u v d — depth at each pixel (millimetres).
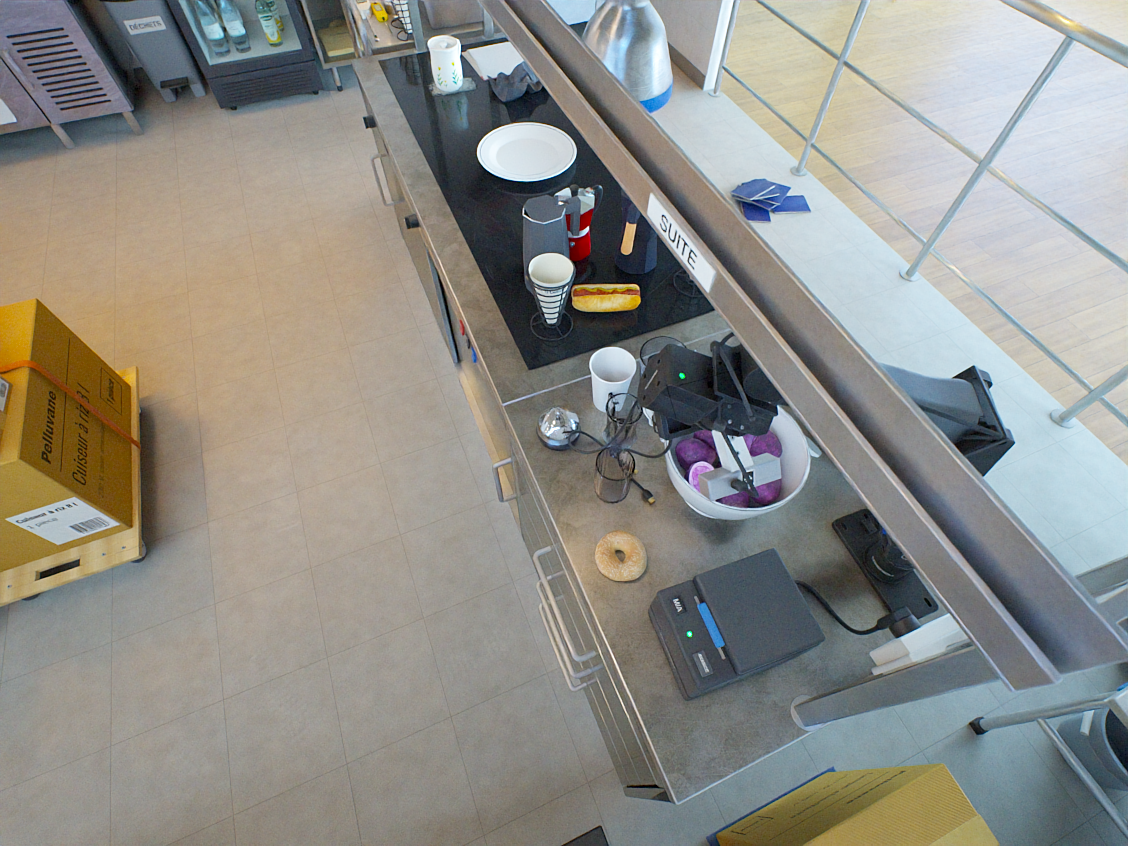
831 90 2670
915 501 306
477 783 1526
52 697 1630
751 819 1427
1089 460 2089
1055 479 2044
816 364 359
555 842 1459
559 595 1275
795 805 1337
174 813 1484
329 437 2111
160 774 1531
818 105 3406
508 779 1532
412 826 1474
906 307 2503
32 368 1546
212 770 1537
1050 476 2051
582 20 3637
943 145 3189
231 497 1975
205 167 3012
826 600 903
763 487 870
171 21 3065
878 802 1039
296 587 1808
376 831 1467
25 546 1627
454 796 1510
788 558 940
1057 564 255
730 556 941
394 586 1812
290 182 2948
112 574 1825
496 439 1713
